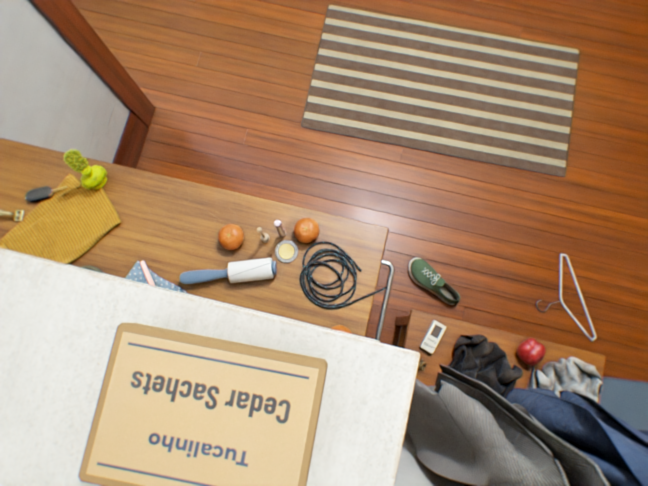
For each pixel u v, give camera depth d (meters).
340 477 0.387
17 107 1.345
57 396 0.399
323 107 2.142
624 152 2.105
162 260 1.147
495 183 2.078
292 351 0.406
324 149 2.108
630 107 2.145
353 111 2.137
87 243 1.141
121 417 0.338
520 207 2.058
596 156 2.101
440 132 2.118
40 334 0.409
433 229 2.040
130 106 1.920
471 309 1.977
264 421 0.338
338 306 1.118
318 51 2.192
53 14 1.372
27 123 1.398
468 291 1.991
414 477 0.774
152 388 0.342
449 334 1.516
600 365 1.498
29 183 1.184
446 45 2.198
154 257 1.149
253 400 0.340
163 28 2.221
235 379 0.343
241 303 1.128
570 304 1.980
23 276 0.418
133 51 2.198
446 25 2.216
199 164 2.096
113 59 1.724
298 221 1.126
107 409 0.339
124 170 1.190
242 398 0.340
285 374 0.344
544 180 2.081
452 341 1.512
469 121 2.128
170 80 2.171
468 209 2.056
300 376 0.343
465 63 2.181
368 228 1.162
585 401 1.052
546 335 1.957
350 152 2.105
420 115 2.134
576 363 1.459
